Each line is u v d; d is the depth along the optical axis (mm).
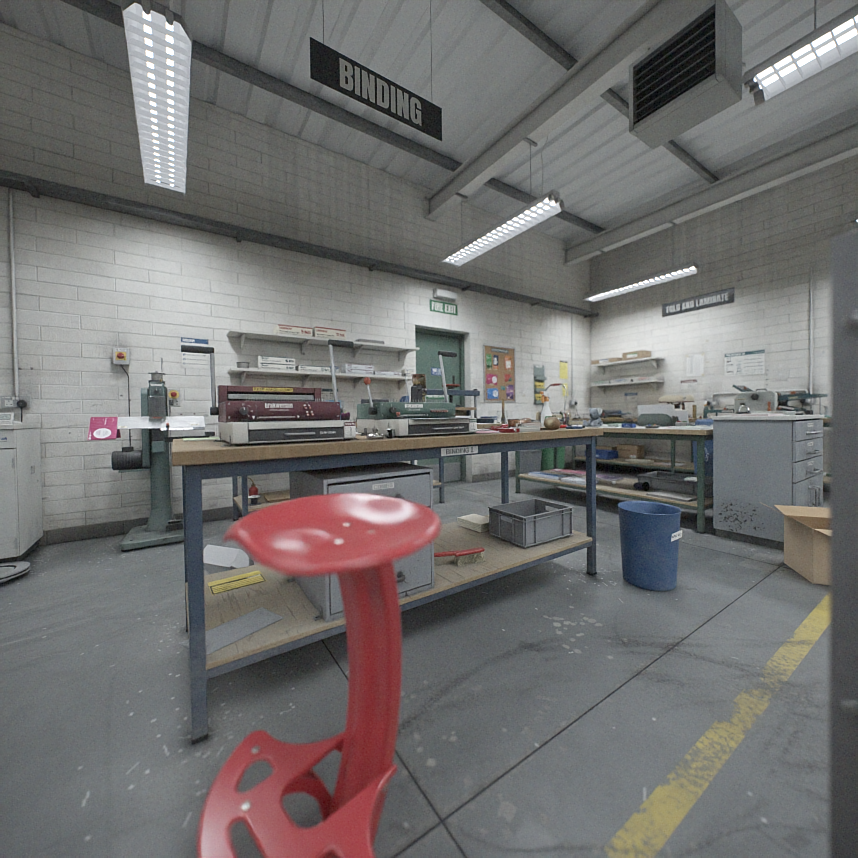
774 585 2038
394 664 691
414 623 1717
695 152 4233
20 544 2416
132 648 1560
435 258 4853
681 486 3326
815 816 878
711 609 1801
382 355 4440
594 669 1392
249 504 3137
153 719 1190
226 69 2967
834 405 452
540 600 1911
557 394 6230
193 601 1094
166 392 3091
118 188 3093
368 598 697
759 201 4756
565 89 3115
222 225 3361
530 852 814
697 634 1600
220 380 3508
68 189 2801
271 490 3763
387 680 688
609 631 1632
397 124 3737
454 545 2094
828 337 4281
